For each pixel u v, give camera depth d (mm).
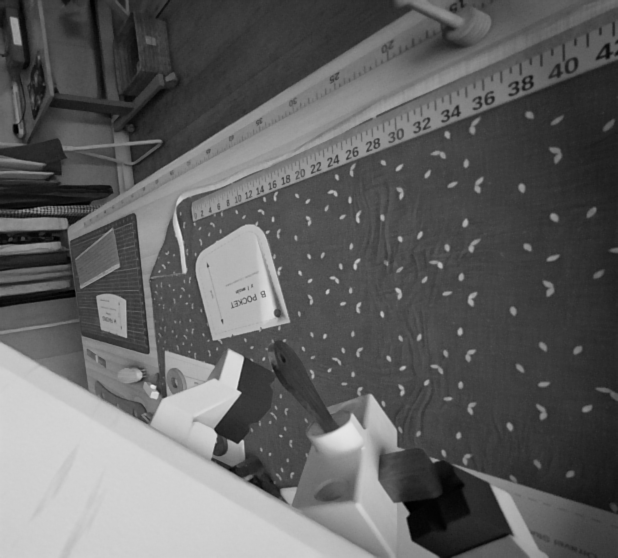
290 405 488
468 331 308
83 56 2295
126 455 57
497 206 280
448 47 292
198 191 584
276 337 491
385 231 353
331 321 417
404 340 353
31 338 2237
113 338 979
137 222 774
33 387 62
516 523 82
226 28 1587
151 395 774
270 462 537
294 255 446
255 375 97
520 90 257
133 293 835
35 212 1763
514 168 269
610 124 229
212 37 1666
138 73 1893
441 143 304
